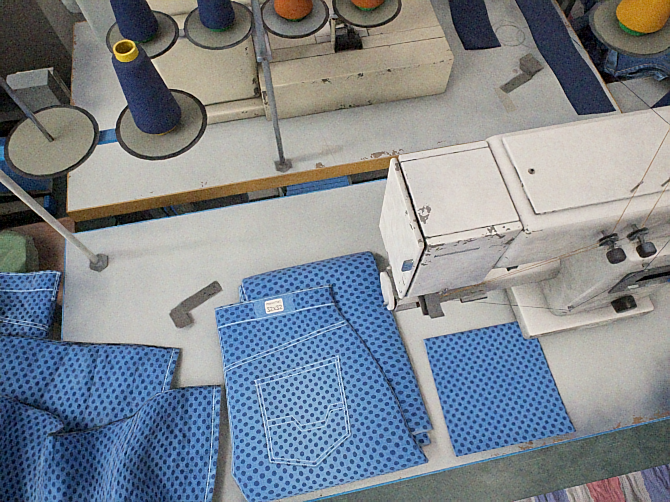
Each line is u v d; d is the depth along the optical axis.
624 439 1.470
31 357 0.792
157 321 0.842
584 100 1.058
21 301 0.850
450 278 0.590
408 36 1.003
